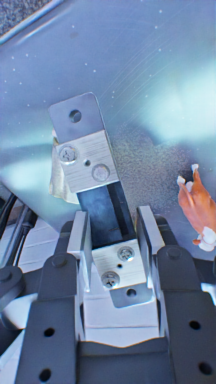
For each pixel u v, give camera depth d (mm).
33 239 1233
